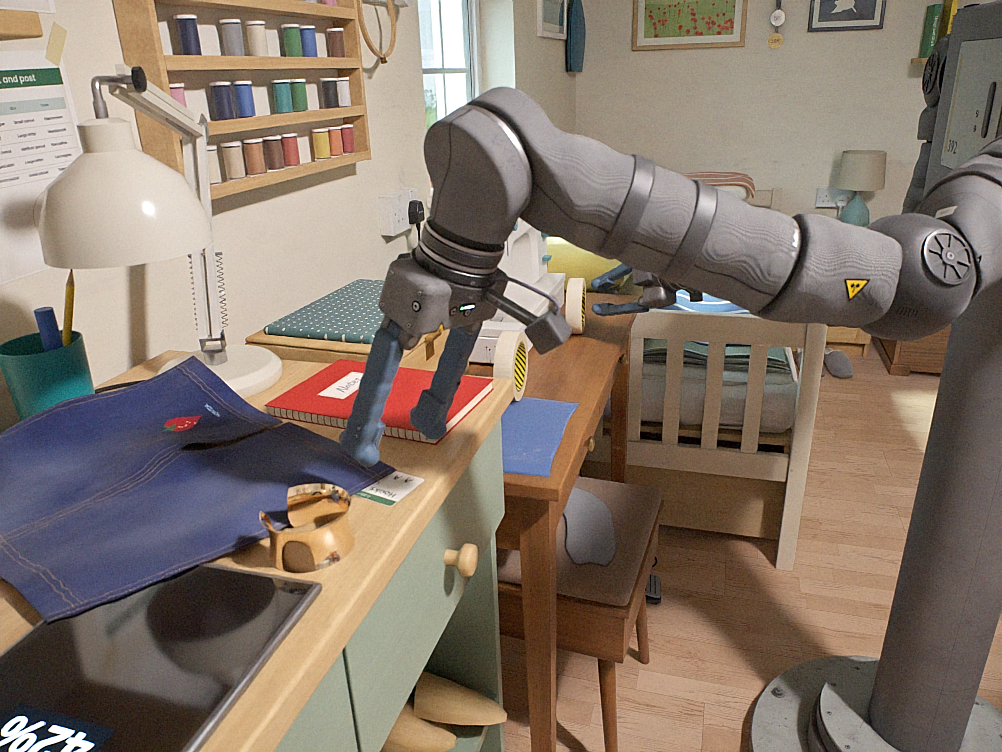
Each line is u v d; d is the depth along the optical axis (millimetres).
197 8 1025
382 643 588
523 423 1112
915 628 1152
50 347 720
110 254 583
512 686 1583
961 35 964
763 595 1825
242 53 1076
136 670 439
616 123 3528
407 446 715
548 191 502
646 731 1461
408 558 627
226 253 1141
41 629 475
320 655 466
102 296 916
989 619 1102
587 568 1241
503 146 476
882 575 1877
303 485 583
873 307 529
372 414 573
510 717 1506
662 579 1898
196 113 1042
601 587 1196
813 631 1701
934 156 1049
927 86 1116
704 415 1829
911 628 1159
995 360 959
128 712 409
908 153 3214
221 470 677
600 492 1464
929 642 1139
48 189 592
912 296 524
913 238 526
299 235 1334
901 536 2028
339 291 1195
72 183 582
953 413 1025
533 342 534
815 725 1337
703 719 1482
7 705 416
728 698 1530
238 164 1085
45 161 821
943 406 1045
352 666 539
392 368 557
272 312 1272
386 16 1589
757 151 3392
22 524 603
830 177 3342
